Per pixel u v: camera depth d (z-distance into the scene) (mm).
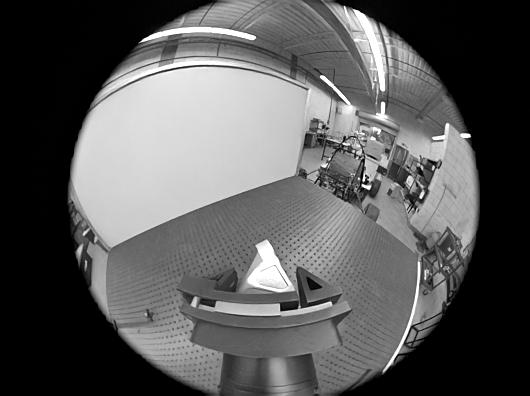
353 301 272
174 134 354
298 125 799
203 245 444
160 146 332
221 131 502
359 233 559
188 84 256
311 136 5605
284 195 808
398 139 4349
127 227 304
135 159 259
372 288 295
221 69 292
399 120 3638
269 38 1462
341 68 2739
